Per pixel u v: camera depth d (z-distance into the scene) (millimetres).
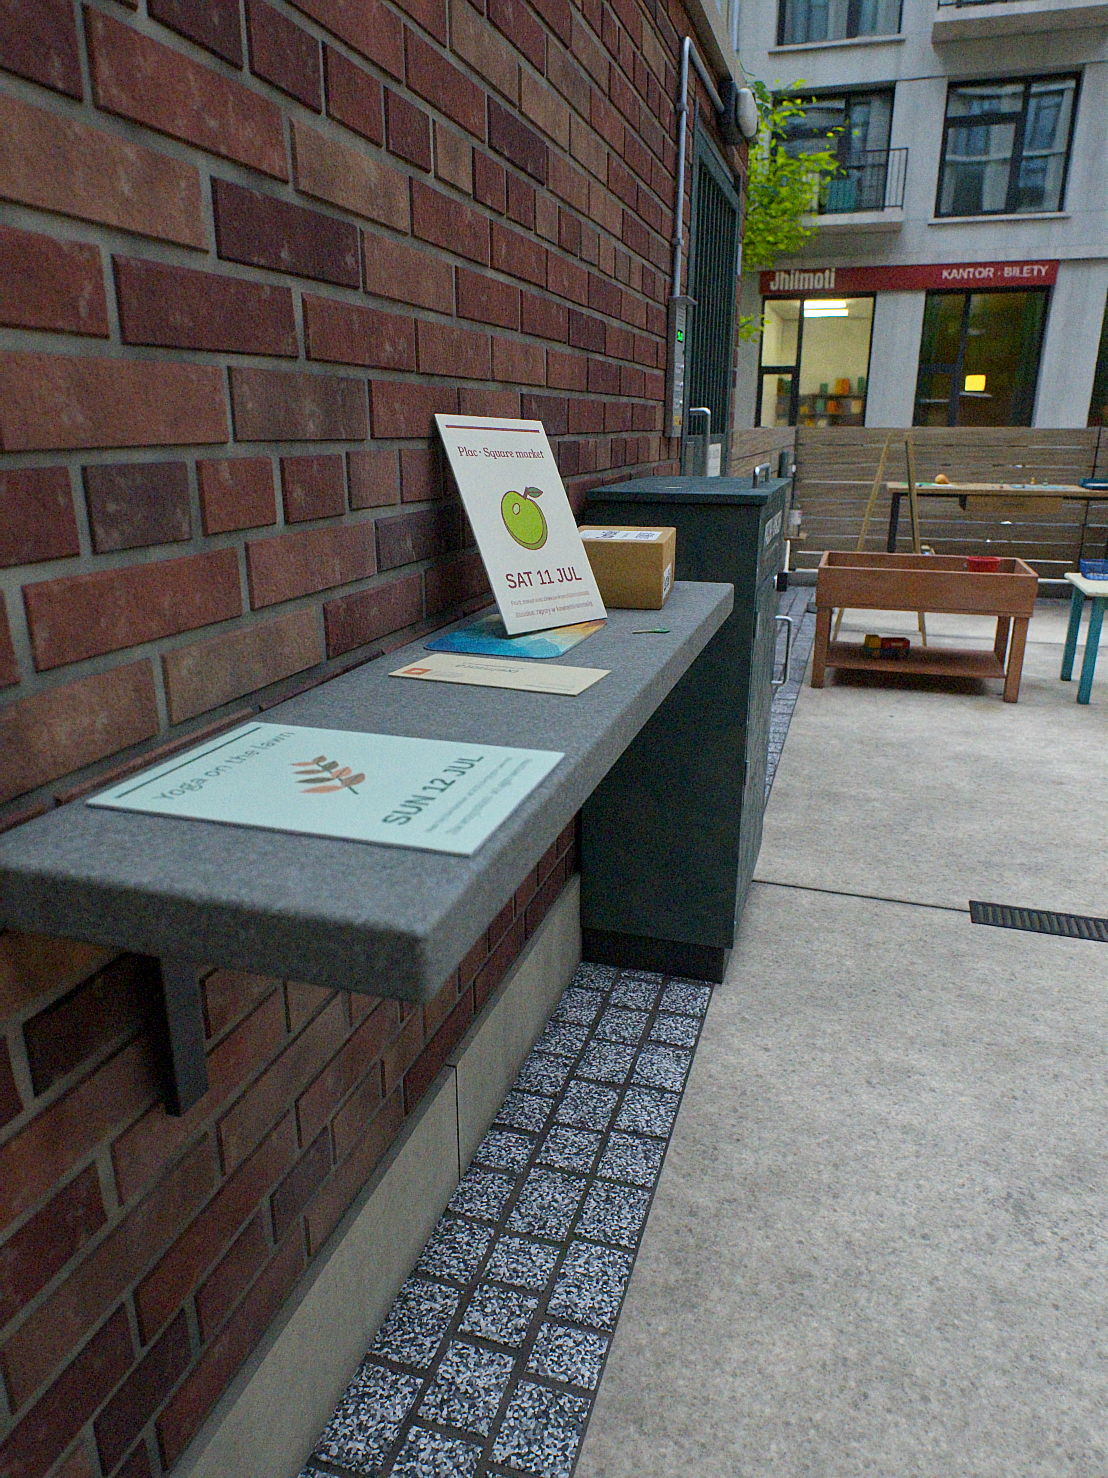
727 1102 1786
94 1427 824
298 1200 1115
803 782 3382
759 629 2005
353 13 1001
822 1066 1887
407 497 1219
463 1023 1580
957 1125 1729
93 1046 777
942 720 4095
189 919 589
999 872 2706
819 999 2106
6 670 663
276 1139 1056
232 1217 988
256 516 921
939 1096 1803
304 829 665
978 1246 1474
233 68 837
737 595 1890
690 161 2664
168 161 767
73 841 655
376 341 1106
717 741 1985
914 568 4847
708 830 2045
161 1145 871
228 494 877
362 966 561
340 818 684
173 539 814
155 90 747
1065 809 3151
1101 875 2690
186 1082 845
